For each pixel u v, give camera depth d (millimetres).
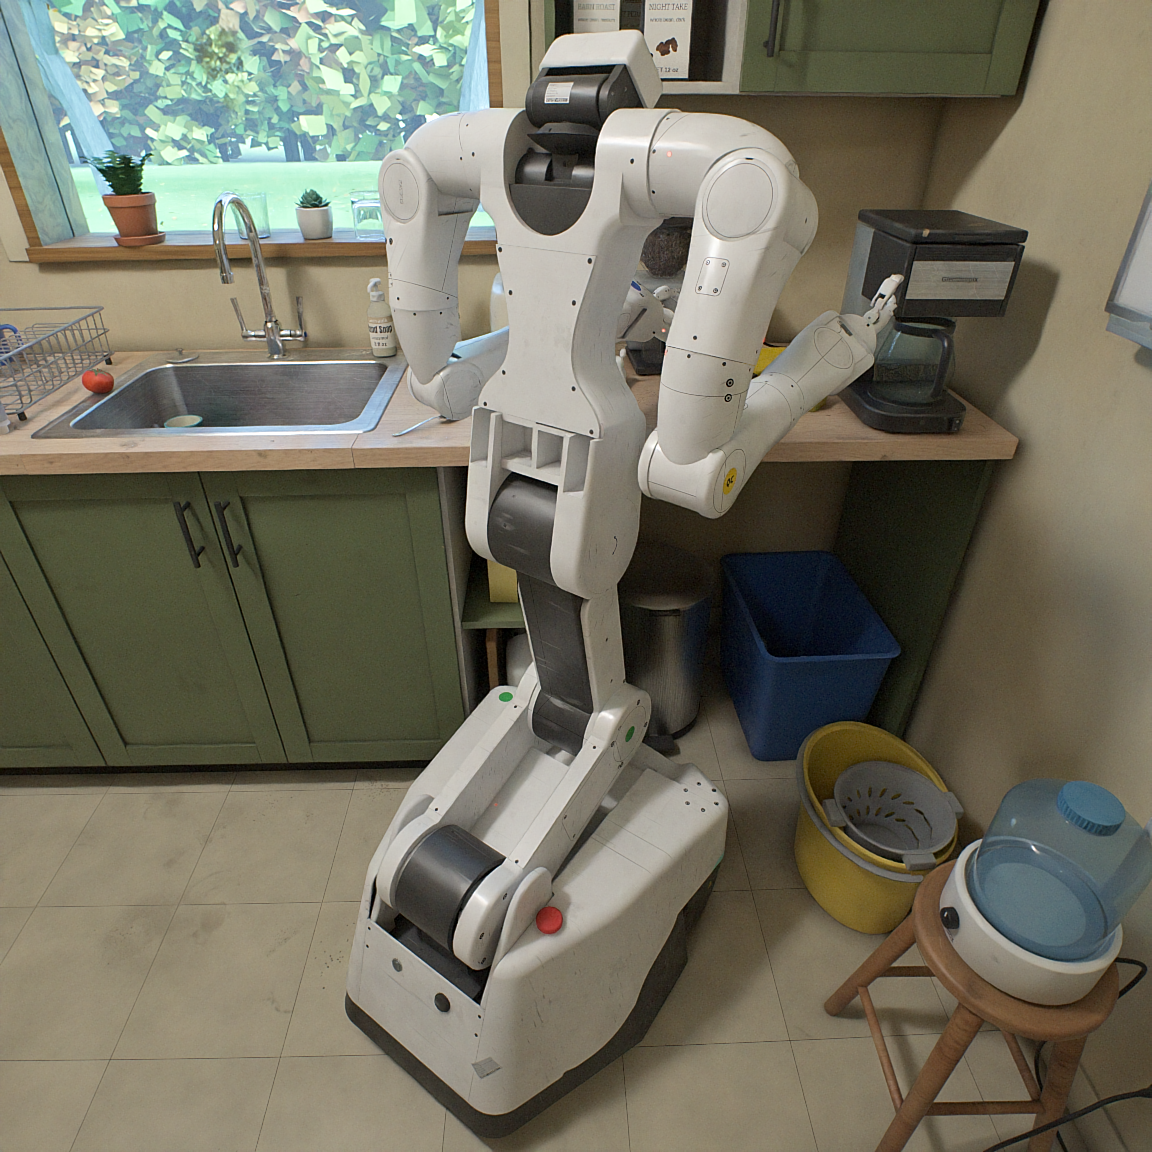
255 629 1514
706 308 695
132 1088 1243
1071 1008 914
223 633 1517
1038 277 1270
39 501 1347
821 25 1225
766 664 1684
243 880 1585
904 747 1563
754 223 675
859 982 1246
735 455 770
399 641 1553
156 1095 1234
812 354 918
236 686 1598
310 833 1688
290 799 1770
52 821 1712
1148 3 1009
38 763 1711
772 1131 1193
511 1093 1108
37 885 1570
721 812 1283
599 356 896
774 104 1551
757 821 1715
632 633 1740
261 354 1735
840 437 1308
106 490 1331
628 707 1218
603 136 745
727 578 1932
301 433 1326
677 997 1377
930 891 1054
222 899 1546
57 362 1561
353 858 1633
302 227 1667
